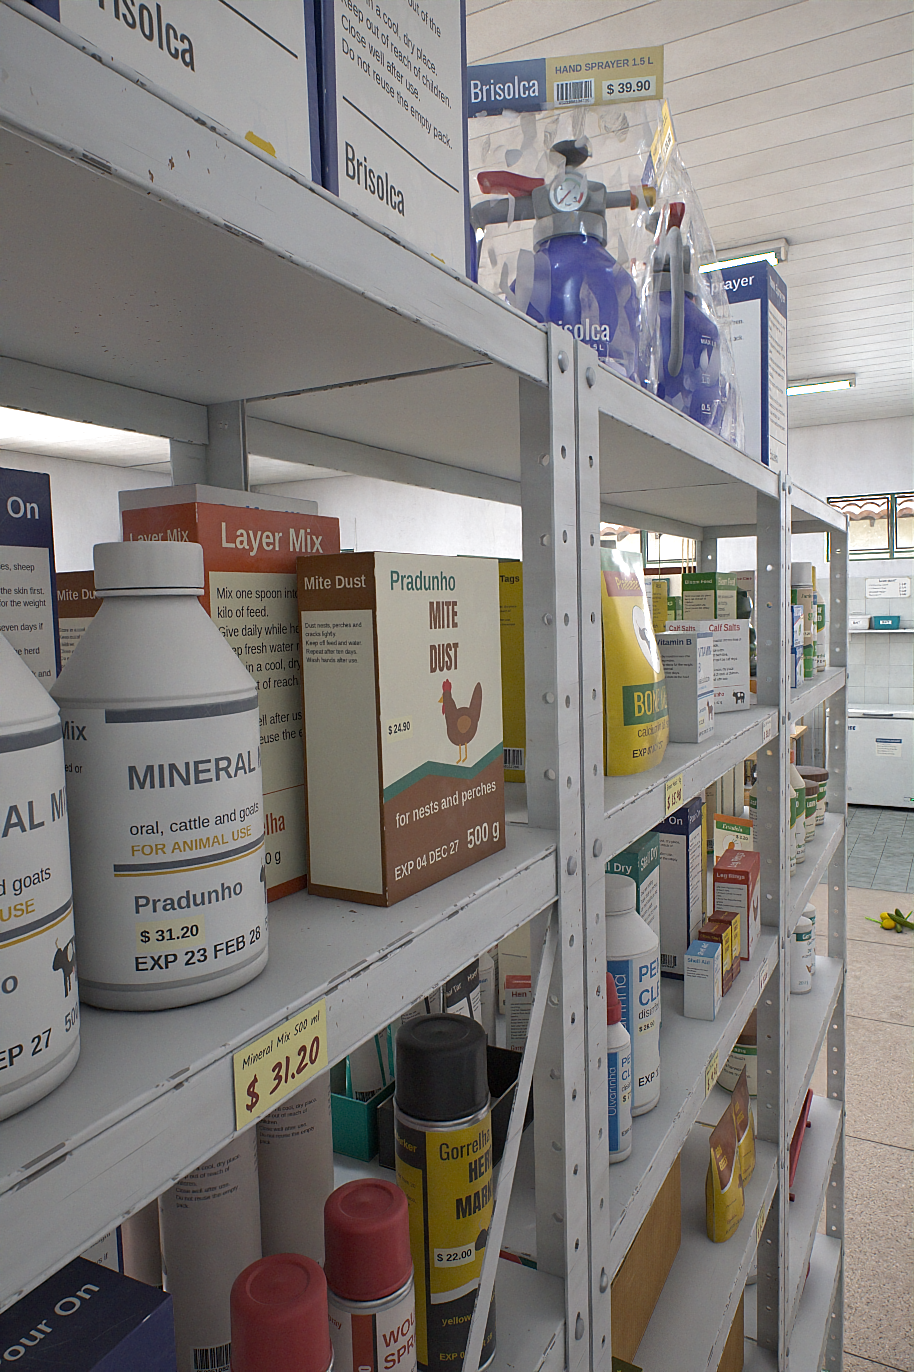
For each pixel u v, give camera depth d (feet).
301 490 37.667
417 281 1.378
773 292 5.173
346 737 1.517
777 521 4.111
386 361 1.973
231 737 1.162
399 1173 1.818
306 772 1.563
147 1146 0.946
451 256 1.998
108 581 1.156
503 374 2.111
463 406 2.439
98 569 1.168
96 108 0.871
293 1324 1.310
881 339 19.044
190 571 1.183
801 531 6.405
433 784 1.627
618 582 2.645
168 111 0.949
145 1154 0.944
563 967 1.898
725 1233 3.675
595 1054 2.073
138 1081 0.967
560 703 1.862
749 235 13.401
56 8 1.115
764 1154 4.252
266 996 1.172
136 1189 0.934
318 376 2.085
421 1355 1.808
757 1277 4.434
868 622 27.645
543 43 8.676
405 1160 1.794
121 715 1.096
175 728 1.111
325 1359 1.358
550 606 1.964
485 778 1.780
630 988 2.671
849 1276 8.416
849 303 16.642
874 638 28.160
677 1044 3.155
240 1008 1.139
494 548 33.868
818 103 9.859
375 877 1.509
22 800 0.897
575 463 1.934
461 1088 1.765
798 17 8.386
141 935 1.117
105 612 1.162
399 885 1.529
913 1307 8.030
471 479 3.594
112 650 1.126
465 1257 1.785
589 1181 2.060
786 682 4.186
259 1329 1.304
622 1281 2.995
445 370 2.068
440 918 1.468
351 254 1.231
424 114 1.895
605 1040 2.129
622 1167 2.477
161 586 1.155
